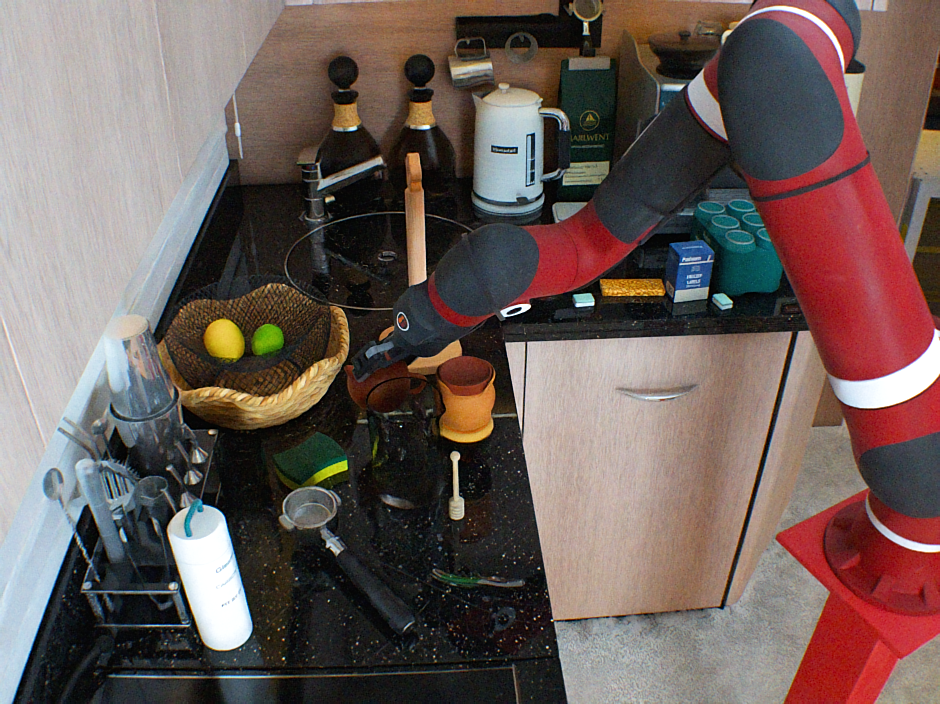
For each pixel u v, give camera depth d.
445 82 1.946
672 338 1.582
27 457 0.468
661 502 1.815
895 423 0.721
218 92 0.988
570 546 1.870
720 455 1.753
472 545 1.092
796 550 1.111
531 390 1.626
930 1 1.937
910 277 0.685
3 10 0.441
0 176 0.444
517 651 0.953
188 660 0.934
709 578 1.970
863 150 0.648
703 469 1.771
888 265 0.669
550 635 0.972
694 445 1.732
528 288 0.977
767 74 0.635
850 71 1.726
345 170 1.813
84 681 0.901
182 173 0.829
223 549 0.877
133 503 0.993
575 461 1.732
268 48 1.872
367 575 1.001
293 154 2.016
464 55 1.865
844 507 1.162
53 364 0.513
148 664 0.926
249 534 1.104
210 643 0.942
